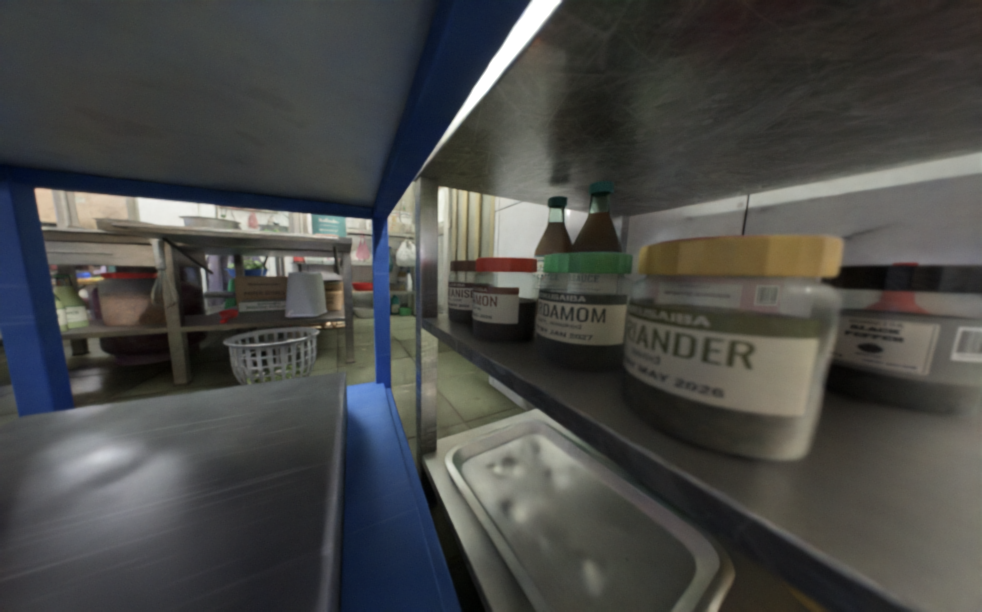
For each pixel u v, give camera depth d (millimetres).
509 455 419
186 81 169
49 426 259
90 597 126
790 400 94
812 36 143
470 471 385
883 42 146
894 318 139
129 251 781
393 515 251
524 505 330
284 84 170
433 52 122
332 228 1148
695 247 106
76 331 783
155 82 170
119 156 286
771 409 95
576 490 354
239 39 137
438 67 127
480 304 268
